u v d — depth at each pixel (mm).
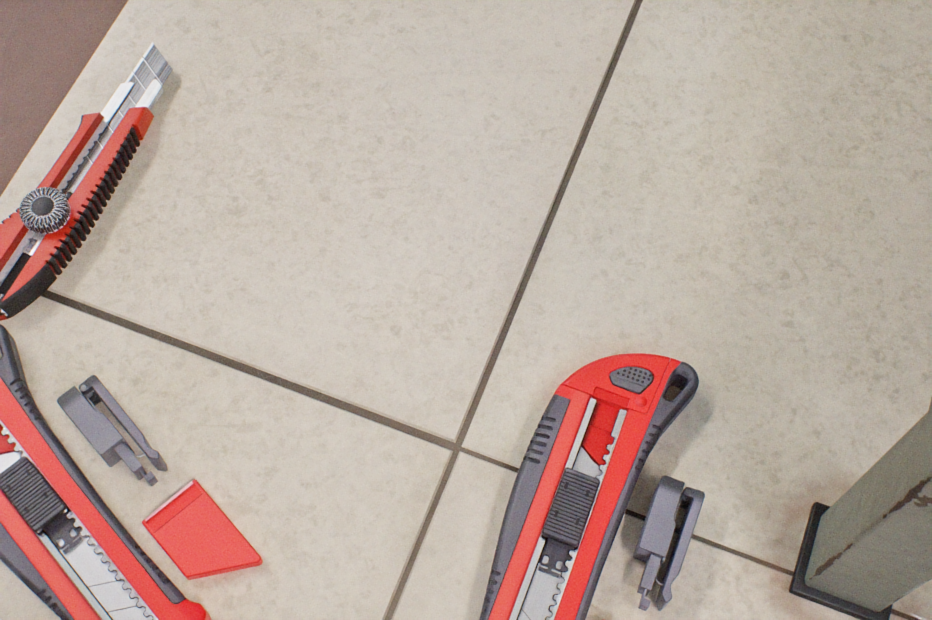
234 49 642
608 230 600
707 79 639
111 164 594
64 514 523
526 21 653
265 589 522
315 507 538
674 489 525
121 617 505
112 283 583
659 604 515
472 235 597
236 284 583
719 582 527
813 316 582
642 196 609
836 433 557
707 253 596
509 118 626
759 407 562
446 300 582
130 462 529
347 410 559
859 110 633
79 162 601
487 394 563
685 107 632
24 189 604
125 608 507
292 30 648
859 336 578
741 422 559
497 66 640
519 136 622
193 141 617
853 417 561
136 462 529
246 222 598
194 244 592
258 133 620
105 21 648
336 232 596
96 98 627
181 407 557
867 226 603
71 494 523
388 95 631
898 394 566
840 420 560
